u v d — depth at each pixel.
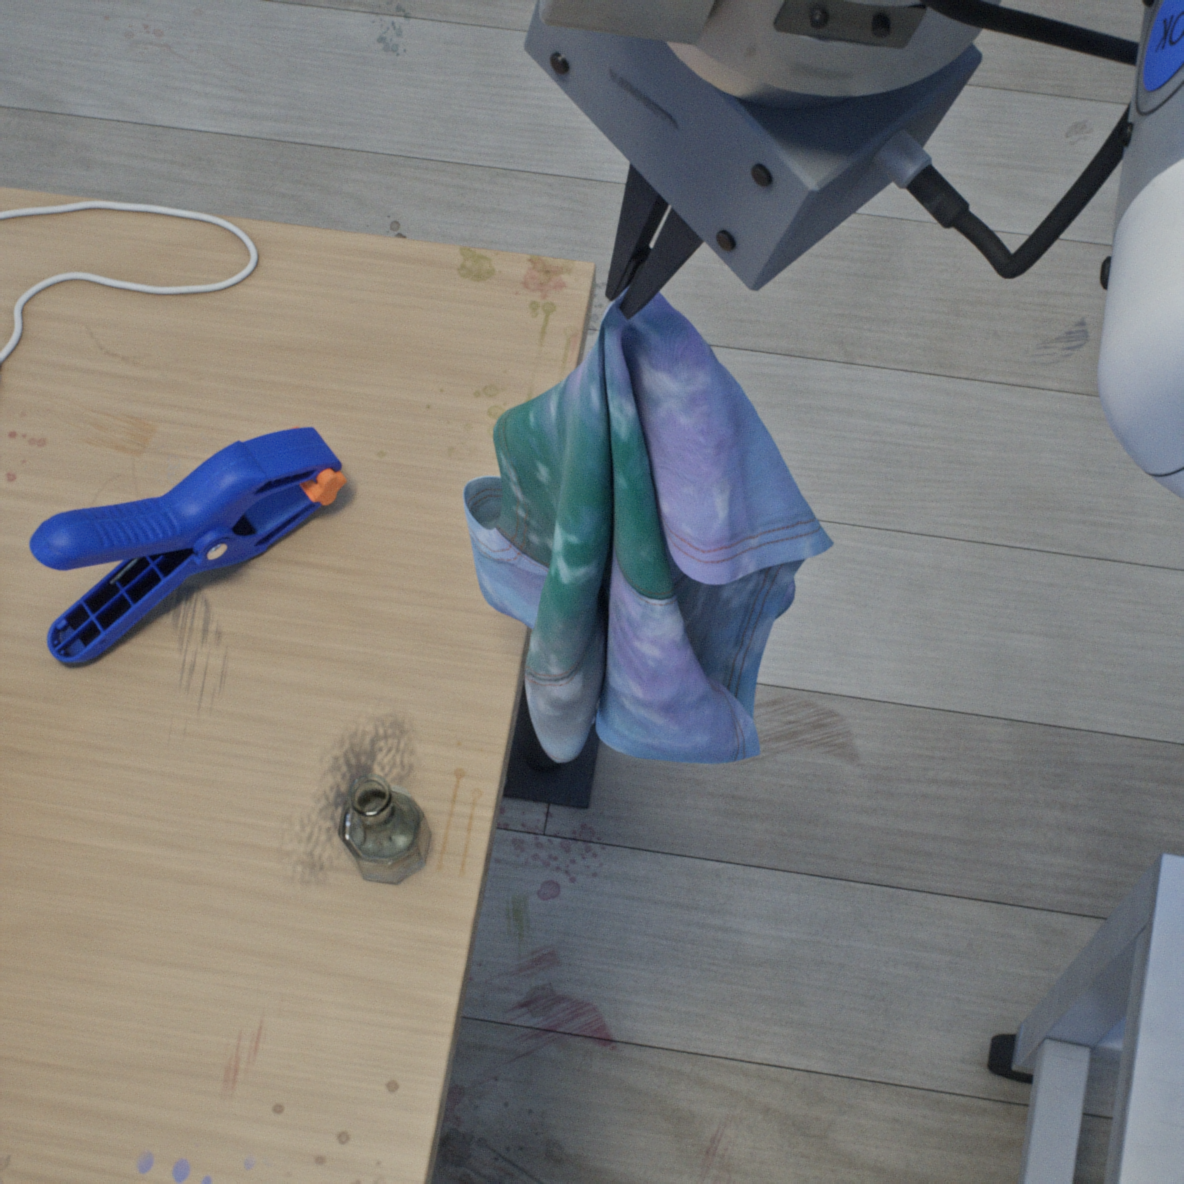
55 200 1.229
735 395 0.767
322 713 1.107
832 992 1.790
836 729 1.878
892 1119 1.749
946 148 2.107
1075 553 1.938
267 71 2.157
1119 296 0.351
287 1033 1.044
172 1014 1.048
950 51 0.493
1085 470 1.970
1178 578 1.927
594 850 1.841
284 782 1.093
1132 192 0.356
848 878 1.827
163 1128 1.027
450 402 1.175
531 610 0.970
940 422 1.992
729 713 0.922
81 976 1.056
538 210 2.088
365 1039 1.042
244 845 1.080
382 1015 1.046
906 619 1.917
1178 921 1.231
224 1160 1.021
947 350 2.021
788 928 1.812
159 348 1.191
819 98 0.524
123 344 1.192
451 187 2.100
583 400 0.750
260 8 2.187
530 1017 1.787
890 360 2.018
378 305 1.199
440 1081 1.033
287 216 2.091
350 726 1.104
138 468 1.163
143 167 2.116
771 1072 1.766
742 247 0.565
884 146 0.539
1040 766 1.862
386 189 2.101
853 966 1.798
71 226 1.222
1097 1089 1.755
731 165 0.543
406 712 1.106
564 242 2.074
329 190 2.101
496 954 1.808
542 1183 1.735
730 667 0.972
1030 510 1.956
